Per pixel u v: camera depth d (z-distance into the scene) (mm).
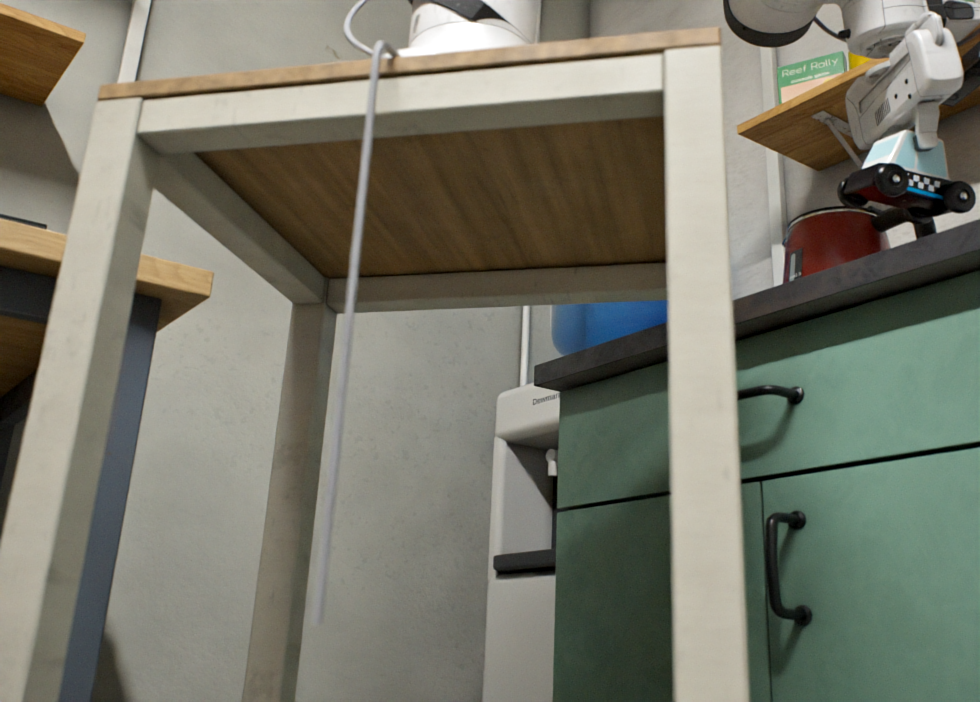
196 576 1528
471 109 671
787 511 974
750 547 998
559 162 800
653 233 923
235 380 1649
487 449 1909
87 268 681
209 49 1787
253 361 1677
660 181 826
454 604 1778
